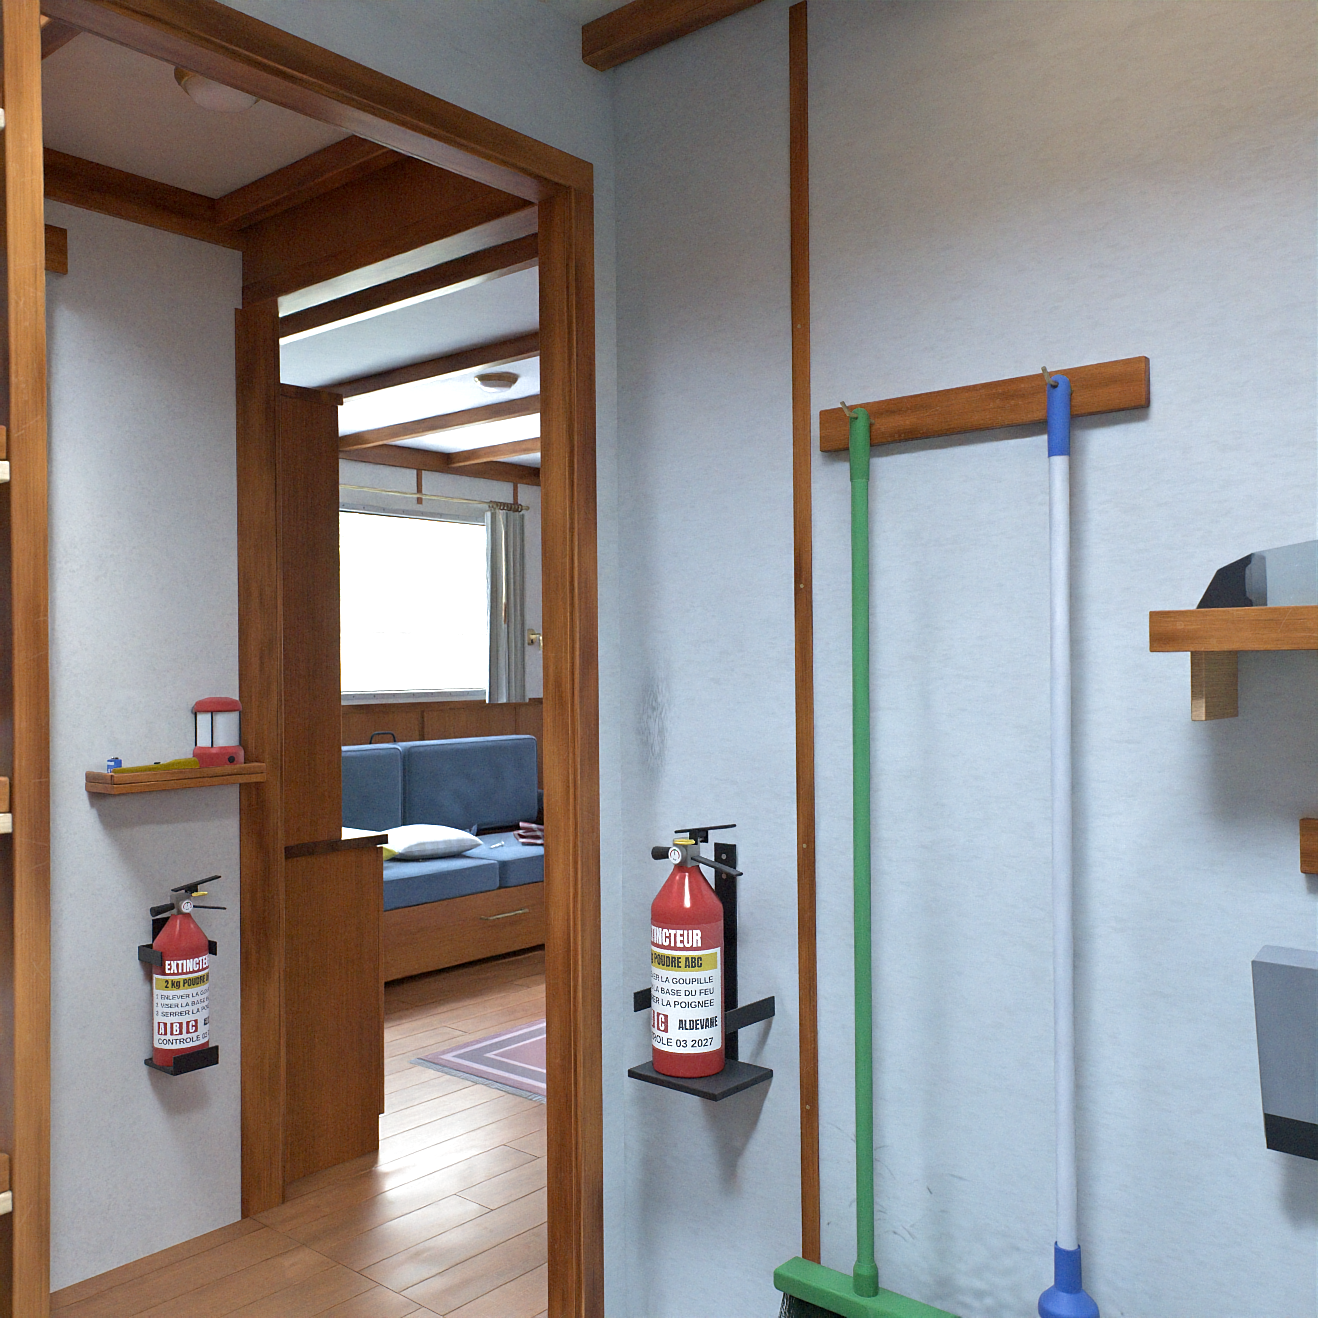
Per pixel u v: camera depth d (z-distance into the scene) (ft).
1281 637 4.181
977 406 5.380
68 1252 8.292
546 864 6.653
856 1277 5.550
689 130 6.506
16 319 3.425
